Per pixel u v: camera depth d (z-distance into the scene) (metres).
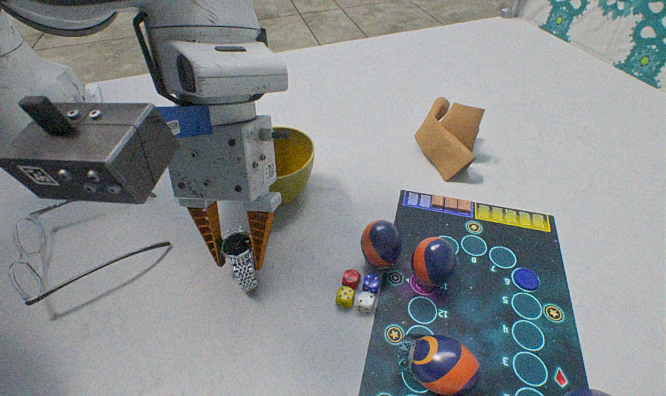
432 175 0.474
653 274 0.361
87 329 0.335
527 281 0.353
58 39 3.166
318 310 0.343
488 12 3.359
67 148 0.162
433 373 0.261
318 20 3.329
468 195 0.446
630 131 0.531
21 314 0.348
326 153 0.513
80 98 0.562
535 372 0.297
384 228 0.333
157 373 0.306
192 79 0.217
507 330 0.323
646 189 0.446
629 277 0.359
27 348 0.324
